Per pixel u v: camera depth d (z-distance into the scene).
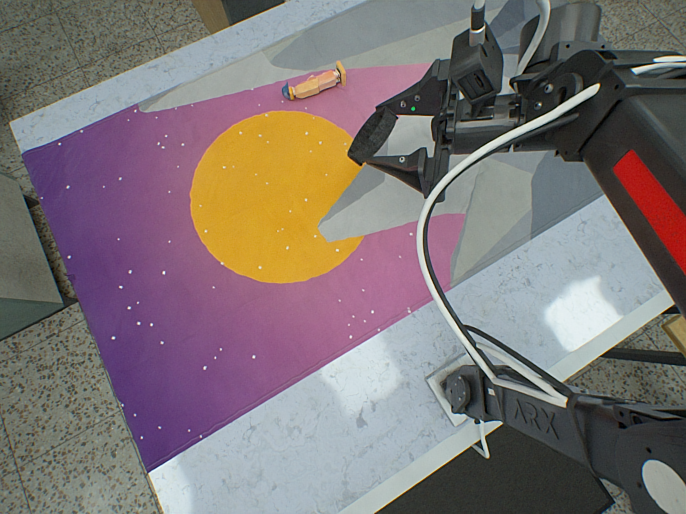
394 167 0.364
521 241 0.583
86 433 1.179
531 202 0.601
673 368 1.265
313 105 0.643
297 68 0.663
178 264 0.563
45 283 1.178
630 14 1.679
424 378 0.522
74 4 1.640
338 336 0.539
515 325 0.548
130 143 0.617
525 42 0.292
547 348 0.540
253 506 0.480
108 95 0.642
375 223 0.587
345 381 0.523
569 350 0.540
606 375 1.255
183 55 0.667
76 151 0.611
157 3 1.647
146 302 0.547
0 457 1.156
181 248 0.570
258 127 0.629
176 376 0.520
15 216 1.210
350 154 0.398
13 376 1.220
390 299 0.555
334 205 0.594
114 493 1.136
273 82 0.654
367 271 0.565
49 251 1.336
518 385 0.285
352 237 0.580
